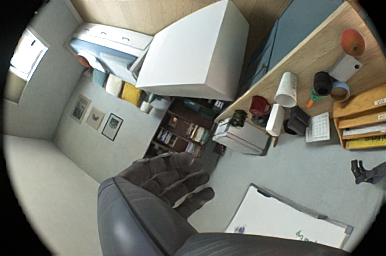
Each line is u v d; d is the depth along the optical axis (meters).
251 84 0.765
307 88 0.415
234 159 1.694
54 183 1.154
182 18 1.104
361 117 0.252
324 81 0.296
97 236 0.943
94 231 0.987
